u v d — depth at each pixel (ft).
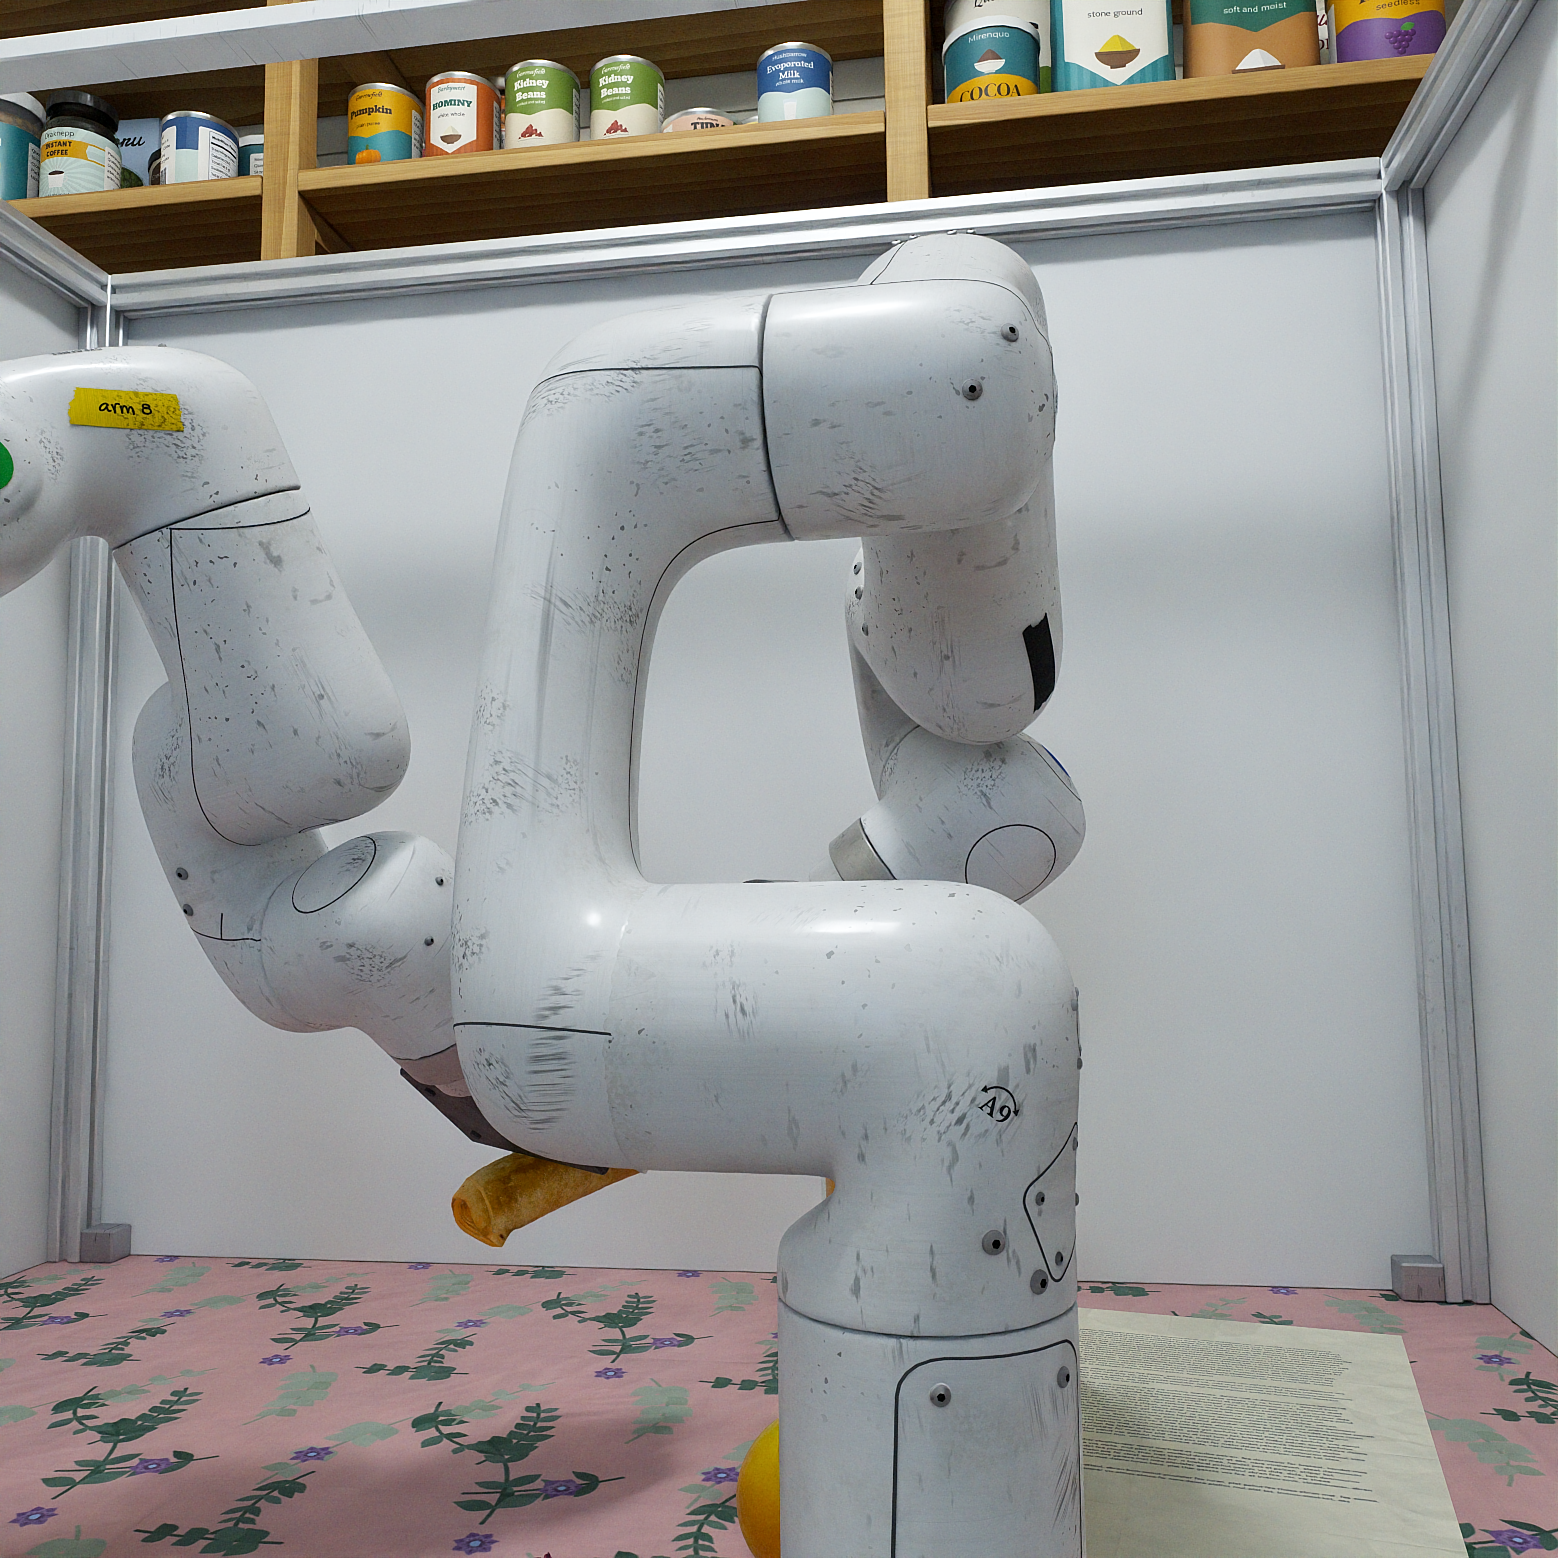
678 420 1.349
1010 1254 1.067
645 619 1.410
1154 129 4.067
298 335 3.964
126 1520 2.143
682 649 3.699
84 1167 3.747
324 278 3.858
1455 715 3.286
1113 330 3.593
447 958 1.882
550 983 1.153
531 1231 3.621
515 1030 1.154
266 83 4.404
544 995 1.151
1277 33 4.111
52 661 3.820
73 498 1.608
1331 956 3.370
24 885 3.684
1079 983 3.458
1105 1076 3.428
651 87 4.404
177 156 4.566
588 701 1.300
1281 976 3.384
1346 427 3.478
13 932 3.637
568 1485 2.248
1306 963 3.377
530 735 1.249
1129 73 4.157
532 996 1.154
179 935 3.854
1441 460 3.334
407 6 2.823
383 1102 3.716
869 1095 1.080
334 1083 3.743
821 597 3.652
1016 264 1.507
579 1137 1.166
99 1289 3.452
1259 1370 2.741
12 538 1.545
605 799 1.292
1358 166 3.435
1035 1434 1.067
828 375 1.315
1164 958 3.431
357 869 1.855
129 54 2.952
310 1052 3.762
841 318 1.328
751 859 3.618
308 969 1.856
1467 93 3.003
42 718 3.773
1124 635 3.518
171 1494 2.236
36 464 1.557
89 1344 3.015
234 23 2.883
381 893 1.830
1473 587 3.142
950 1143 1.063
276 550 1.752
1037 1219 1.083
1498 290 2.943
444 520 3.841
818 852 3.592
